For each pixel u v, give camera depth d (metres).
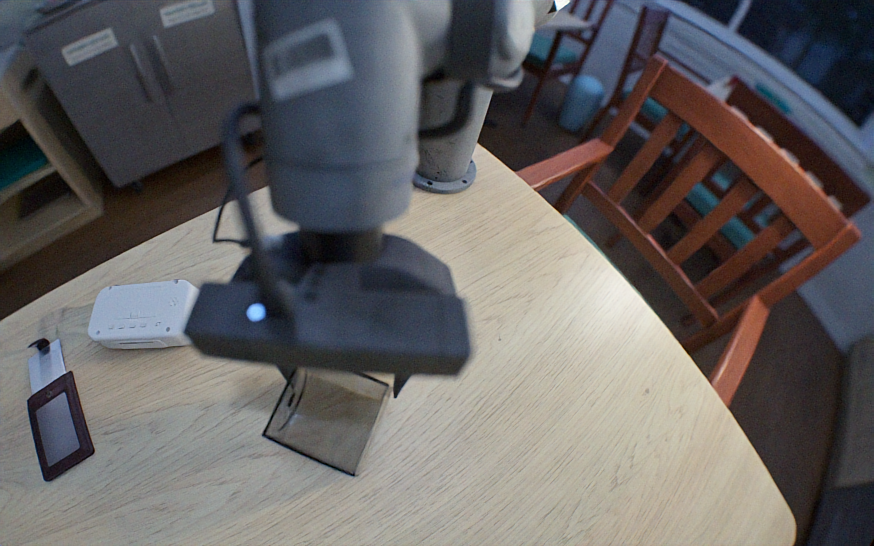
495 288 0.376
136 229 1.398
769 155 0.343
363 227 0.143
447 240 0.415
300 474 0.272
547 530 0.232
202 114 1.333
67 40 0.796
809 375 0.851
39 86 1.066
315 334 0.127
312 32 0.097
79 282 0.385
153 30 0.951
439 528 0.242
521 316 0.355
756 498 0.198
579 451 0.270
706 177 0.814
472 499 0.255
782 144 0.513
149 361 0.329
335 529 0.245
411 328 0.127
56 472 0.248
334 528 0.245
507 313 0.358
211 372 0.324
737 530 0.185
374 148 0.124
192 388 0.314
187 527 0.239
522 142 1.738
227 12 1.044
